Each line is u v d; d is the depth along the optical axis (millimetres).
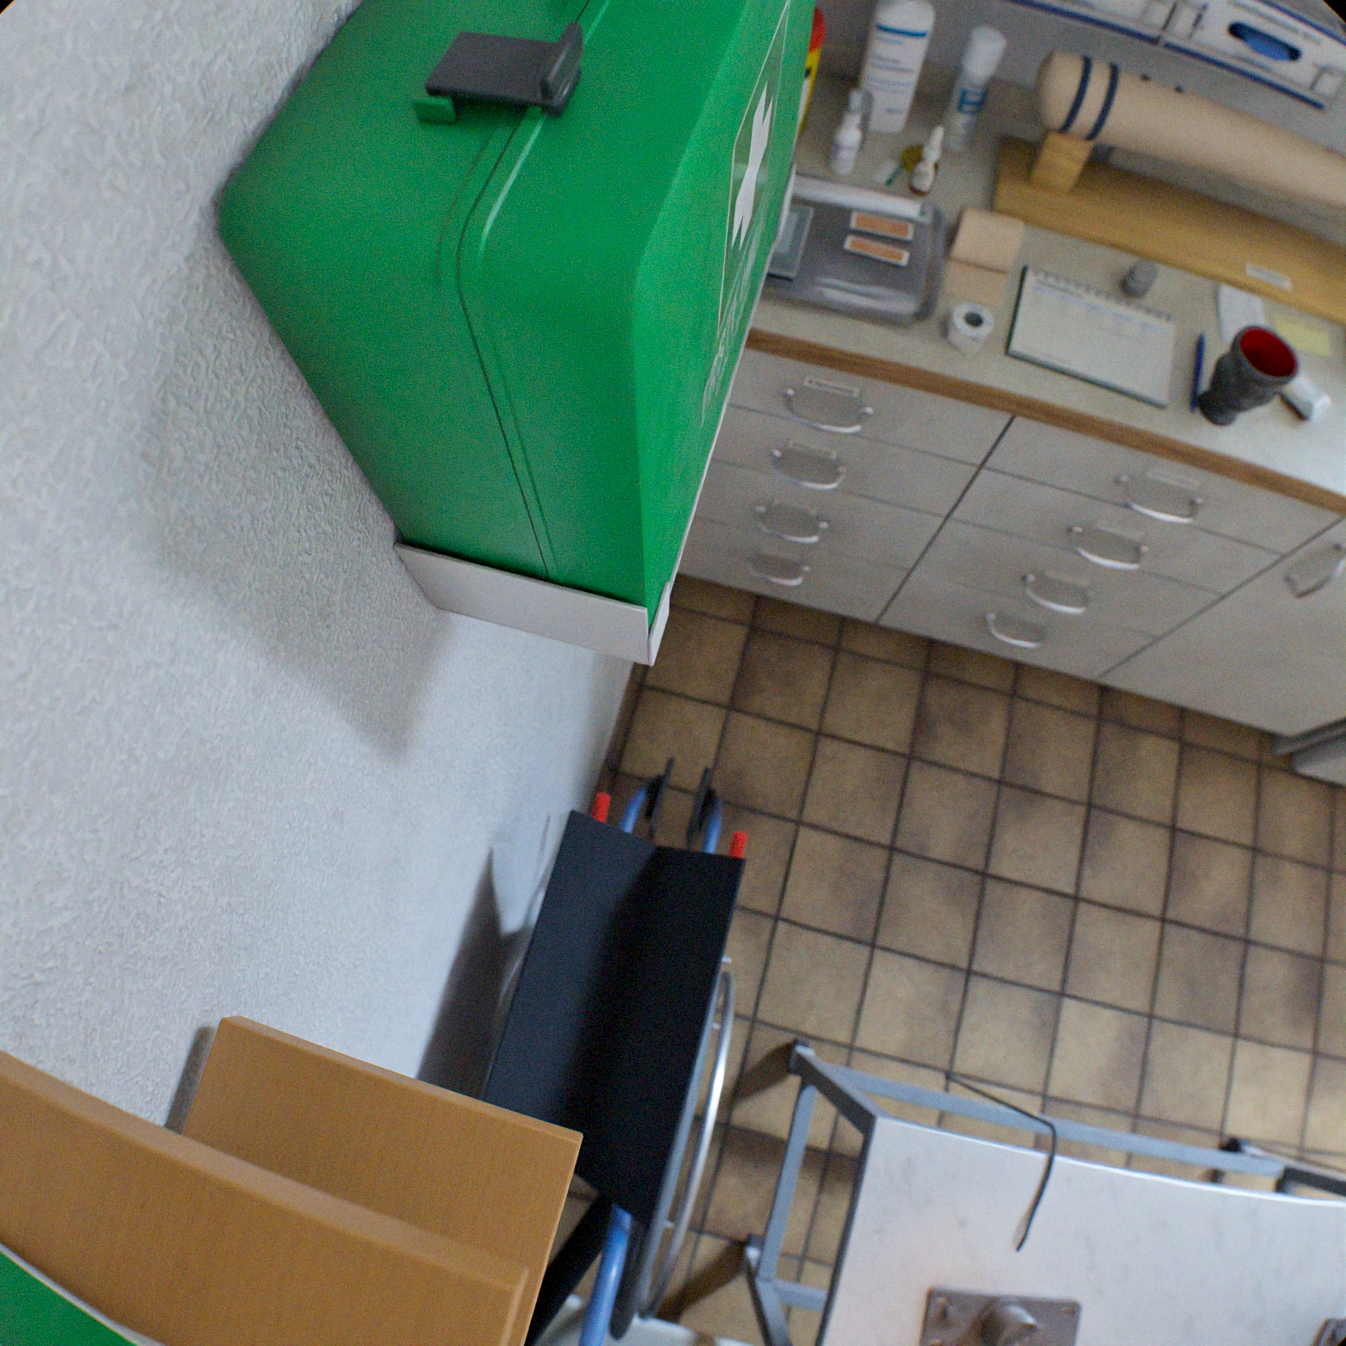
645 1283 955
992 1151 901
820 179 1043
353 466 400
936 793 1721
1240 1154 1429
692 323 350
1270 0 785
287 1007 479
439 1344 195
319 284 264
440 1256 206
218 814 360
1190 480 1032
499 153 249
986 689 1794
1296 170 877
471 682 677
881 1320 844
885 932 1633
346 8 283
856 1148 1508
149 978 332
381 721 517
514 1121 365
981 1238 871
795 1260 1445
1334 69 823
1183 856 1679
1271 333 872
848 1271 861
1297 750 1751
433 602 538
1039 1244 867
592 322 249
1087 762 1742
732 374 605
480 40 255
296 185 247
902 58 991
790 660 1810
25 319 198
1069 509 1174
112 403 239
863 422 1095
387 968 650
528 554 434
